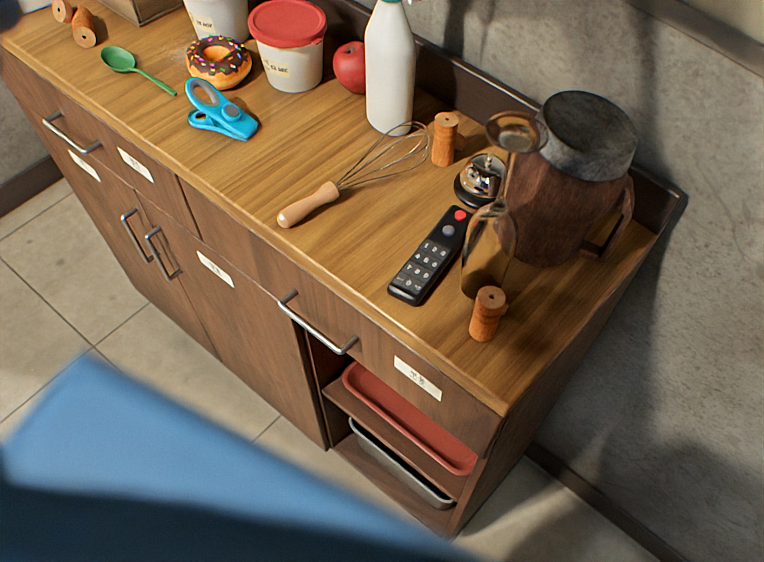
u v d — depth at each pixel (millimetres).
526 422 908
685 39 549
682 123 617
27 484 161
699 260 738
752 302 729
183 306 1274
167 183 776
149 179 812
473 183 685
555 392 1010
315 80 769
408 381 728
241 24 783
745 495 1031
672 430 1043
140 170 809
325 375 1071
